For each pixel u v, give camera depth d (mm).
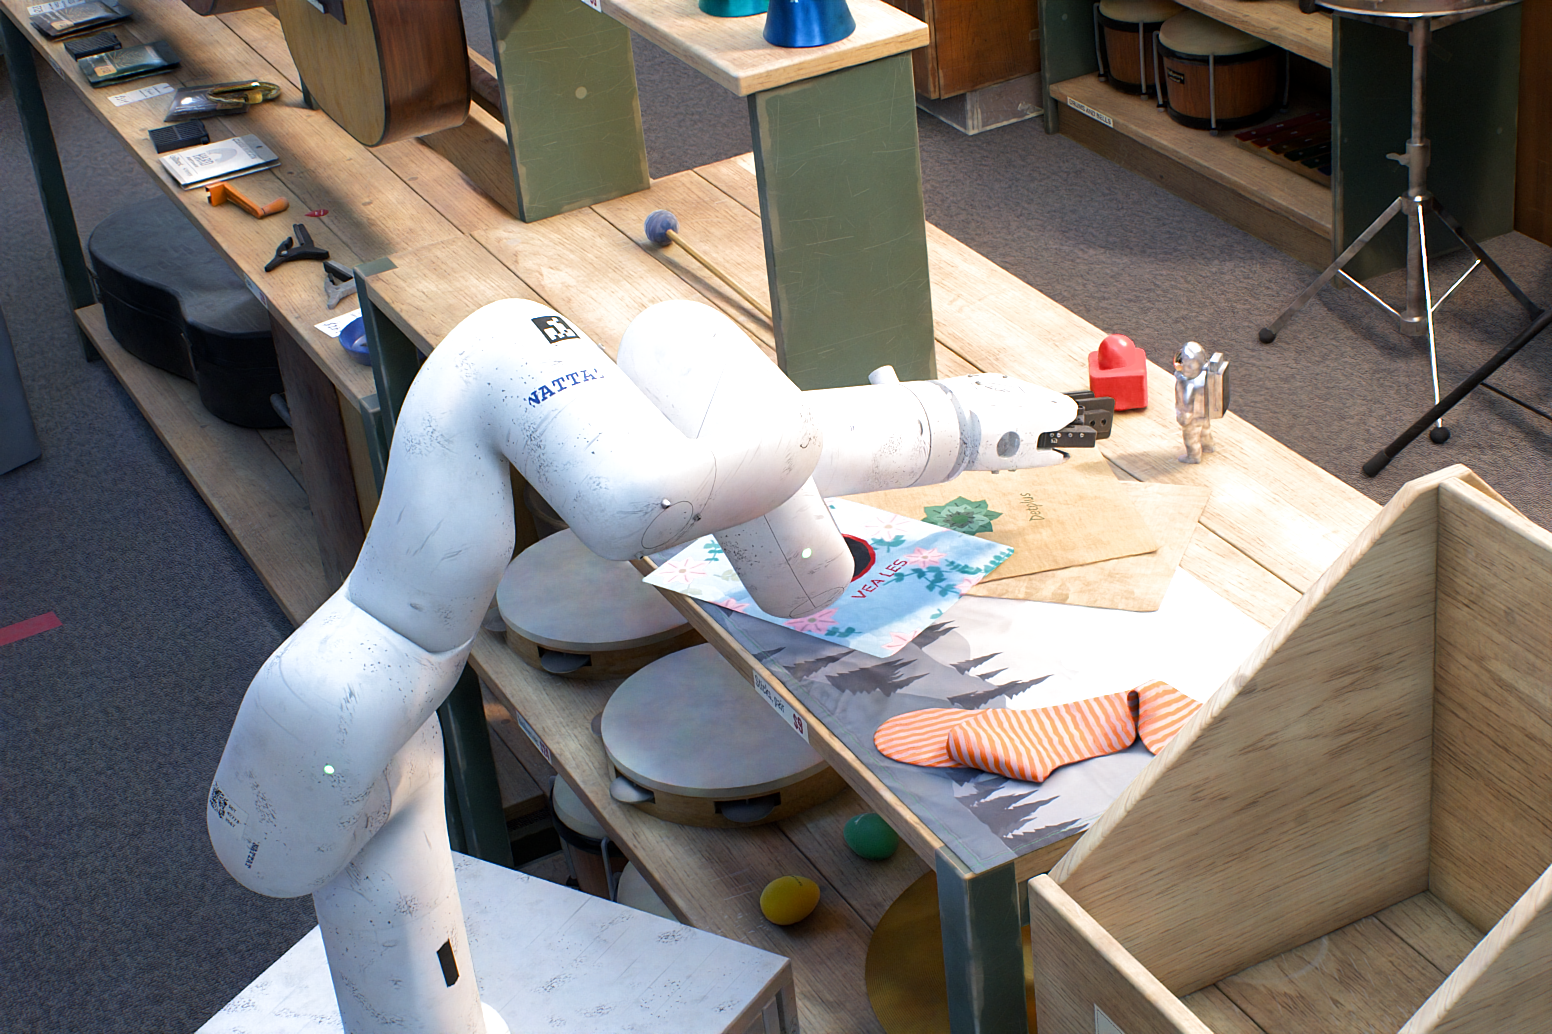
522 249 2633
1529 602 1557
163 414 4098
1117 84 4860
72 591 3849
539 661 2644
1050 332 2354
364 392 2803
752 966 1914
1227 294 4321
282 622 3713
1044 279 4441
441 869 1753
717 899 2300
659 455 1516
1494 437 3825
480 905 2009
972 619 1952
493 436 1562
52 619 3783
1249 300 4294
